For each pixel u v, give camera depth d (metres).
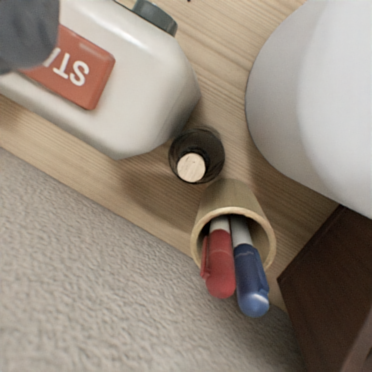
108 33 0.100
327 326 0.176
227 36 0.214
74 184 0.269
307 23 0.092
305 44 0.086
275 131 0.121
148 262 0.236
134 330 0.169
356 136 0.084
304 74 0.085
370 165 0.086
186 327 0.193
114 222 0.263
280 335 0.243
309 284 0.215
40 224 0.208
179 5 0.213
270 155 0.154
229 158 0.241
